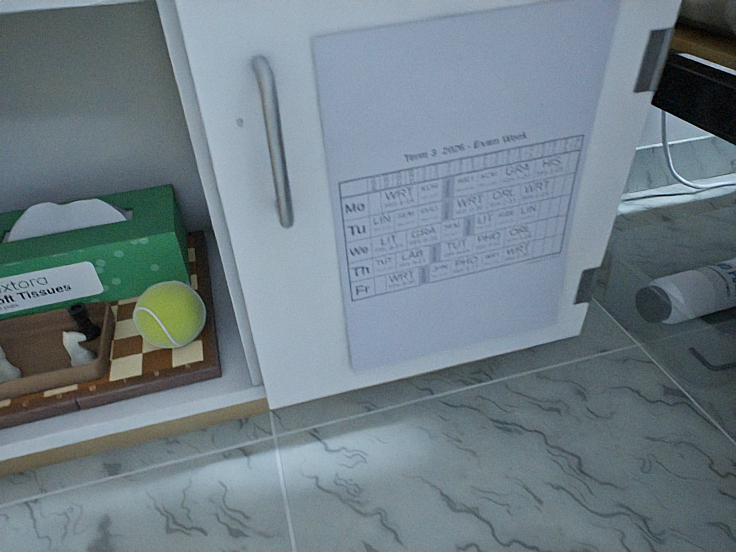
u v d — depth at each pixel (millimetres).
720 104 418
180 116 631
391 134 363
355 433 552
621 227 836
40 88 574
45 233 570
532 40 350
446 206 413
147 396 501
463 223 428
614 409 563
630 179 900
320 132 350
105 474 525
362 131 356
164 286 502
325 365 486
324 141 354
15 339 543
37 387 482
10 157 607
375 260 426
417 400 583
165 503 498
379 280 439
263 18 300
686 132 880
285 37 309
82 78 579
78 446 530
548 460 519
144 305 492
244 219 373
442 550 455
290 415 573
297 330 450
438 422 559
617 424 548
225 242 404
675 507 477
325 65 322
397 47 328
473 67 350
